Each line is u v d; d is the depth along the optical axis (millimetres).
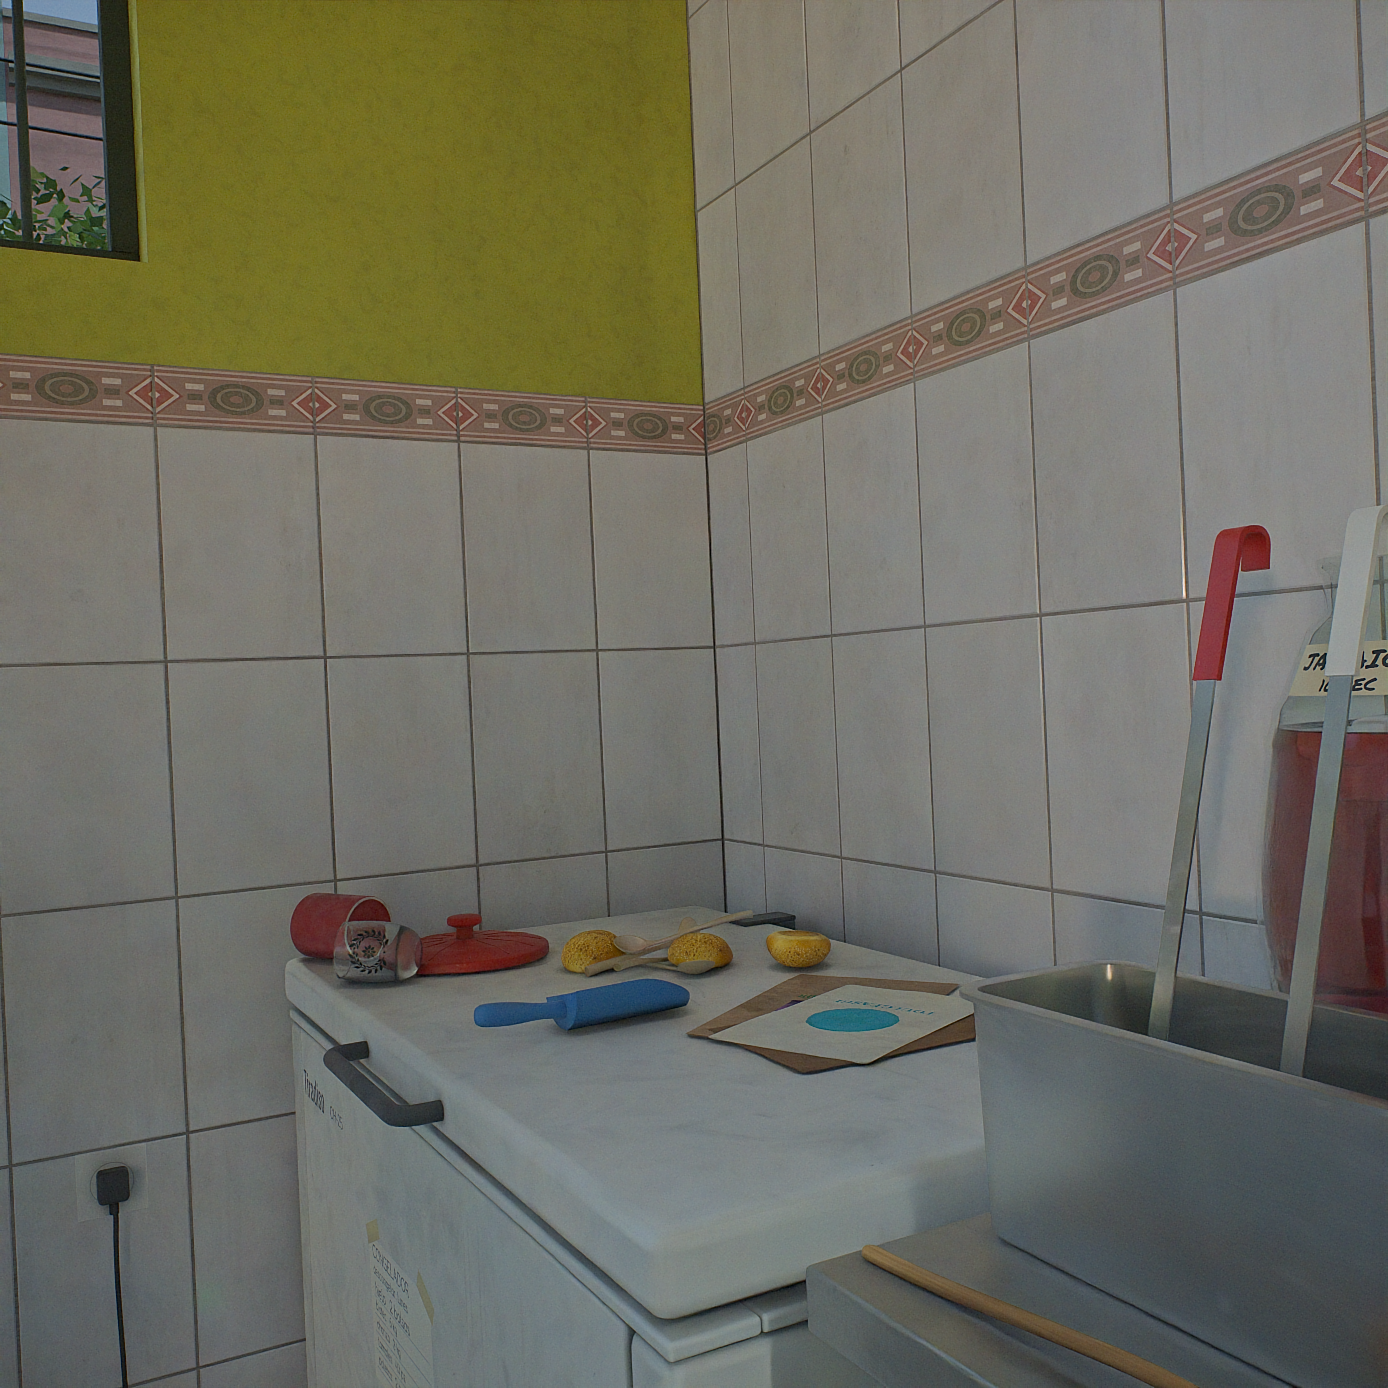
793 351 1855
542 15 1963
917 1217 872
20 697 1614
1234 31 1205
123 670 1670
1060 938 1444
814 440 1818
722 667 2063
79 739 1645
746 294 1958
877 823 1727
